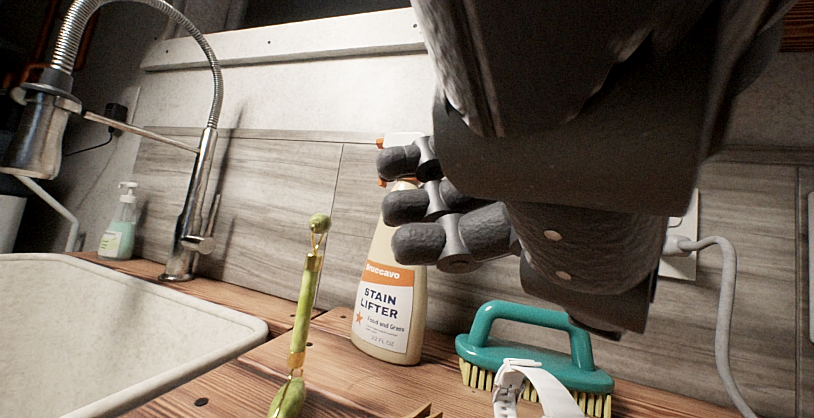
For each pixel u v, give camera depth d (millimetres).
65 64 317
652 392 281
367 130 467
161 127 626
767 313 276
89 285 460
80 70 737
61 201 731
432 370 259
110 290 441
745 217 293
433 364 272
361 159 451
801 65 304
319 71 519
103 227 655
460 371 267
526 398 231
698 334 291
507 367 173
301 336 170
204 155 492
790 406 261
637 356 304
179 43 638
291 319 376
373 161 443
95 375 416
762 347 274
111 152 691
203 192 496
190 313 381
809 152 284
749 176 297
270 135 519
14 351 467
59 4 846
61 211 614
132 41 739
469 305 366
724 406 272
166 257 557
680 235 282
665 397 274
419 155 104
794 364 265
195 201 484
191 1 696
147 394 199
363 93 481
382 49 470
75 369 432
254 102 560
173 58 636
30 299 481
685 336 294
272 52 538
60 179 749
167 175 594
